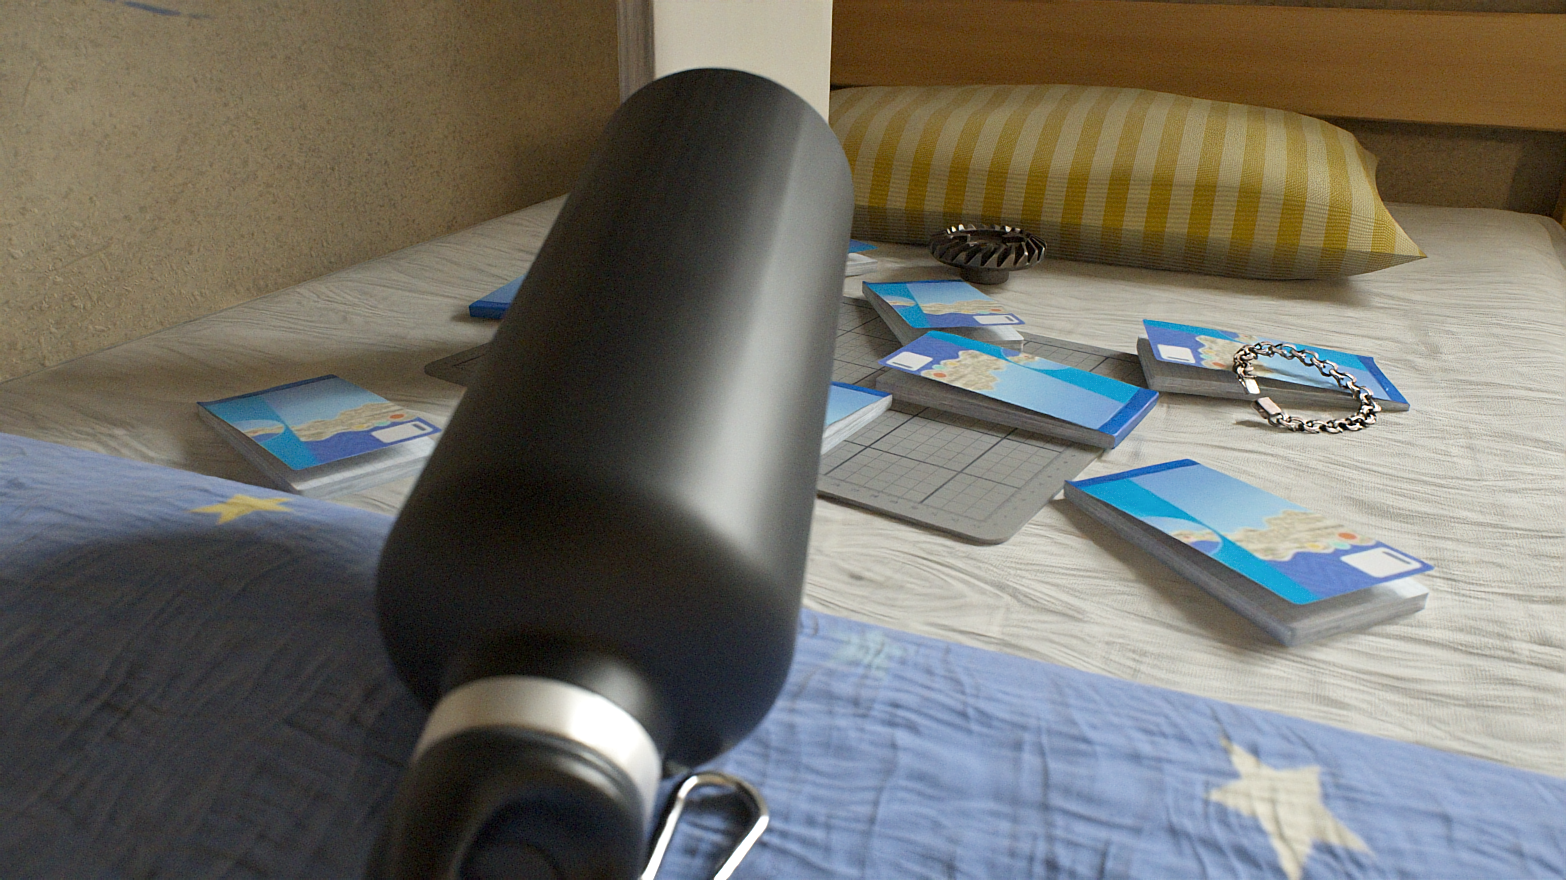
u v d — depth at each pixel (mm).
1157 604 463
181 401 637
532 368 255
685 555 225
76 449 488
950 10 1304
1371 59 1161
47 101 746
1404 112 1166
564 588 221
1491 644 439
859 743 286
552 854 207
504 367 263
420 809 198
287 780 278
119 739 291
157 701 304
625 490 225
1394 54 1152
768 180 333
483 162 1141
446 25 1061
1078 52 1266
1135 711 312
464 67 1092
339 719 296
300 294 796
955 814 264
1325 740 310
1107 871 250
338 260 991
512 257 907
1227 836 259
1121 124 937
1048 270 904
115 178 796
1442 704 406
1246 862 252
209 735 292
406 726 293
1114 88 1076
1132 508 512
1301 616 441
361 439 554
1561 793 295
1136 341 753
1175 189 876
